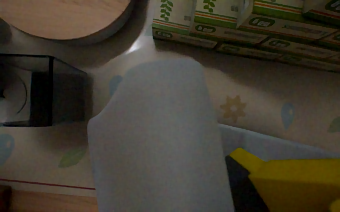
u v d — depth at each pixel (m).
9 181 0.226
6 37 0.230
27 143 0.229
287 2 0.153
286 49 0.216
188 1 0.219
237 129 0.104
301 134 0.267
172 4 0.217
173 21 0.216
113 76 0.242
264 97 0.263
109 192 0.098
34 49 0.233
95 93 0.239
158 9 0.215
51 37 0.192
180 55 0.252
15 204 0.226
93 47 0.241
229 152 0.105
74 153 0.235
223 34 0.204
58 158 0.233
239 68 0.260
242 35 0.201
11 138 0.228
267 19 0.159
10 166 0.227
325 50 0.202
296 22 0.158
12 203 0.226
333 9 0.139
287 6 0.153
